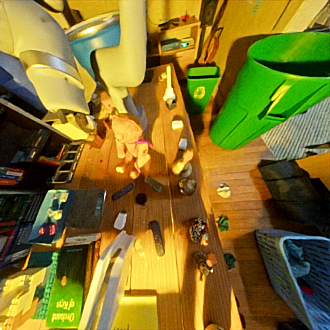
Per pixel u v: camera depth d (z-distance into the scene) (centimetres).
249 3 78.2
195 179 32.3
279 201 75.8
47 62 12.4
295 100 46.5
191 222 27.4
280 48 60.9
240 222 80.8
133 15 15.2
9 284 22.5
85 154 45.1
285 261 51.6
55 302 21.3
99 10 117.5
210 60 126.3
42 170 116.2
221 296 20.6
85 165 42.3
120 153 33.3
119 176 37.3
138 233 28.4
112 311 15.9
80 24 73.9
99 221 29.9
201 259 22.1
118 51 18.4
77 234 30.9
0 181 73.9
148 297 21.9
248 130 74.8
